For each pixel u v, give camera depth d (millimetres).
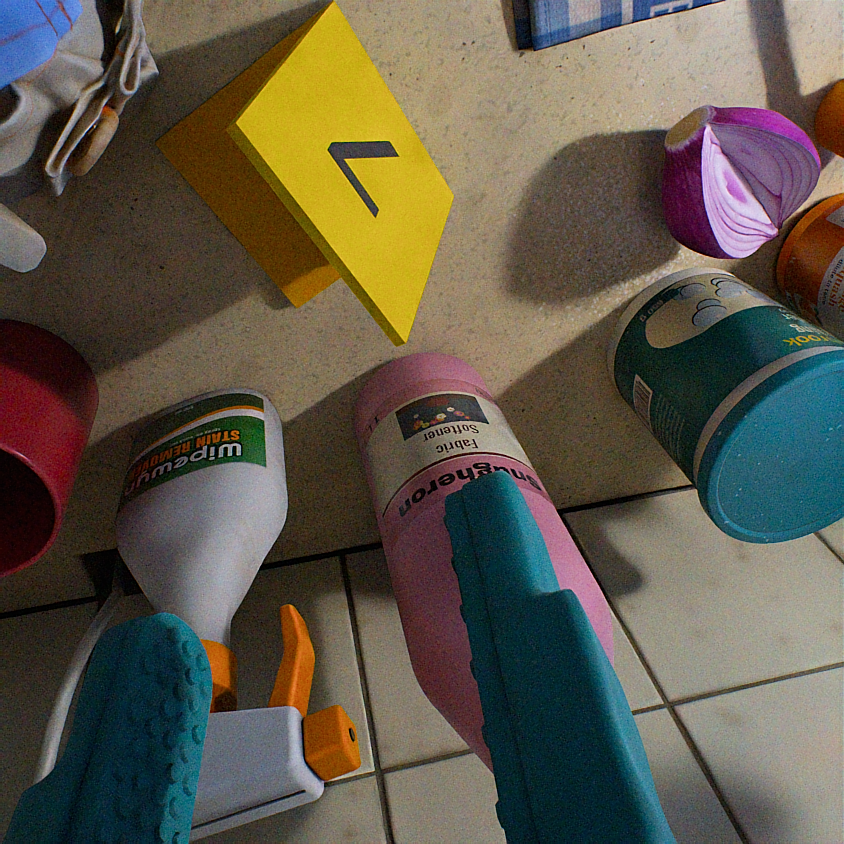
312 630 421
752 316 350
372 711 375
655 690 376
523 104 338
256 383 390
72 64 209
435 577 269
